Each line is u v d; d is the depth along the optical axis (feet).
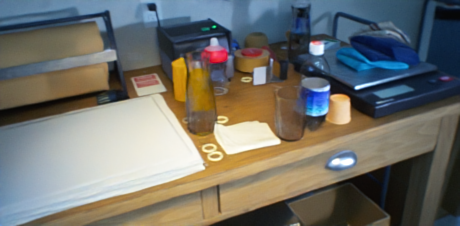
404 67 3.867
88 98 4.154
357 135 3.265
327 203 5.143
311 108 3.190
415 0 6.183
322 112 3.212
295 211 4.968
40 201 2.526
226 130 3.348
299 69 4.342
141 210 2.860
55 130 3.346
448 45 13.600
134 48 4.795
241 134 3.296
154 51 4.907
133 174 2.729
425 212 4.328
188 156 2.889
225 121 3.518
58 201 2.536
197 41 4.119
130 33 4.703
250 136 3.260
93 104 4.015
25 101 3.820
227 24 5.133
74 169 2.816
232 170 2.909
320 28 5.715
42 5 4.226
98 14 4.065
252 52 4.487
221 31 4.240
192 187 2.828
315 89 3.107
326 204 5.143
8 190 2.641
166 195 2.768
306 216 5.088
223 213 3.182
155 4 4.571
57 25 4.363
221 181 2.908
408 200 4.443
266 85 4.191
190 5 4.843
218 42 4.194
